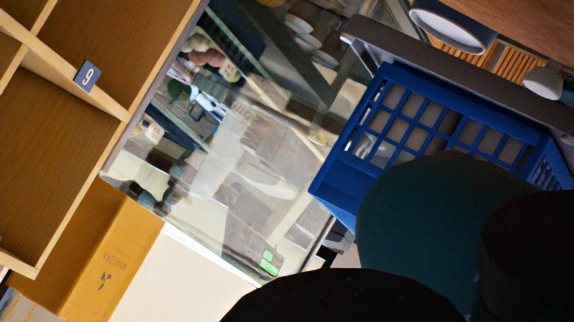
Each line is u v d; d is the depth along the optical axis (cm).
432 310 15.1
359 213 25.5
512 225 22.8
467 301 23.1
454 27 95.3
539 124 229.7
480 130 232.3
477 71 224.2
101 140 214.4
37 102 220.6
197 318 594.7
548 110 218.2
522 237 22.5
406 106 239.8
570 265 21.7
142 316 604.4
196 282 599.5
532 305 21.6
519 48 269.9
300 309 15.3
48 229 213.4
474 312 23.1
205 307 594.7
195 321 594.6
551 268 21.7
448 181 24.3
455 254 23.3
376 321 14.9
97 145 214.4
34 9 185.6
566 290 21.2
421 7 94.2
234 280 593.3
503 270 21.8
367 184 237.4
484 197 23.7
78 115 217.1
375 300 15.3
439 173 24.5
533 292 21.5
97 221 258.9
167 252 608.5
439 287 23.5
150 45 215.8
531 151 229.7
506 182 24.3
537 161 226.9
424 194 24.2
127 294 609.9
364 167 238.4
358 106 242.1
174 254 607.0
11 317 628.0
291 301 15.4
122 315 608.0
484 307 22.7
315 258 582.6
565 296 21.2
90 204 260.2
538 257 22.0
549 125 217.5
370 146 245.7
